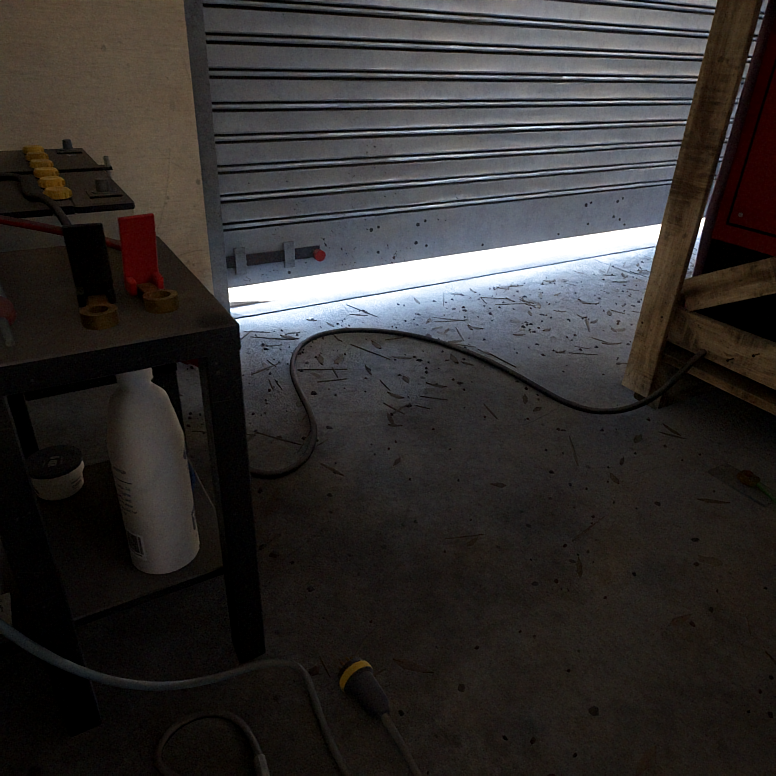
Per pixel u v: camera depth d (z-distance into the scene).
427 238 2.102
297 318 1.841
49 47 1.262
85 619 0.708
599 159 2.350
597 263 2.430
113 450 0.678
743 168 1.221
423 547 1.027
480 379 1.550
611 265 2.415
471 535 1.052
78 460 0.874
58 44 1.268
